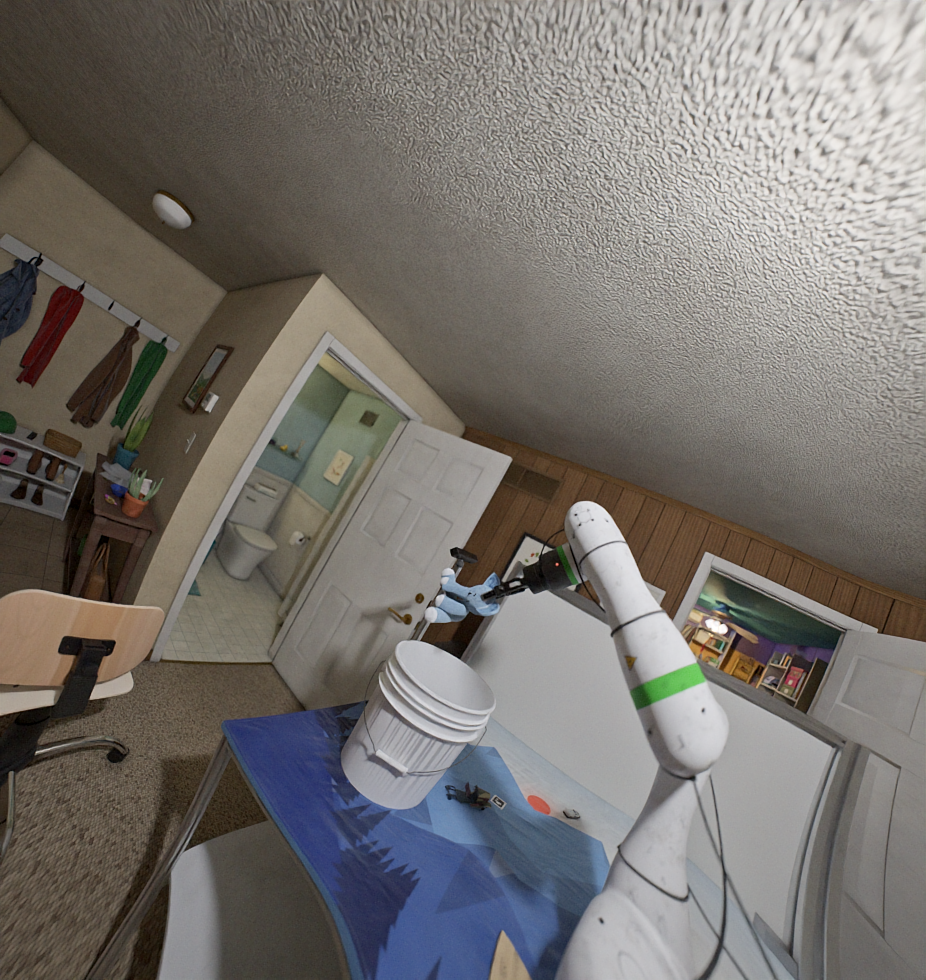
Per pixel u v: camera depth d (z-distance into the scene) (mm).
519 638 1562
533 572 833
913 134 333
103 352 2134
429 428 2320
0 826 669
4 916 674
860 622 1200
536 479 2459
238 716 1641
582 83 411
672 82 362
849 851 894
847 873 887
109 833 791
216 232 1639
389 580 2054
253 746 690
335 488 3521
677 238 606
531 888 592
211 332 2384
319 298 1651
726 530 1745
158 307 2327
